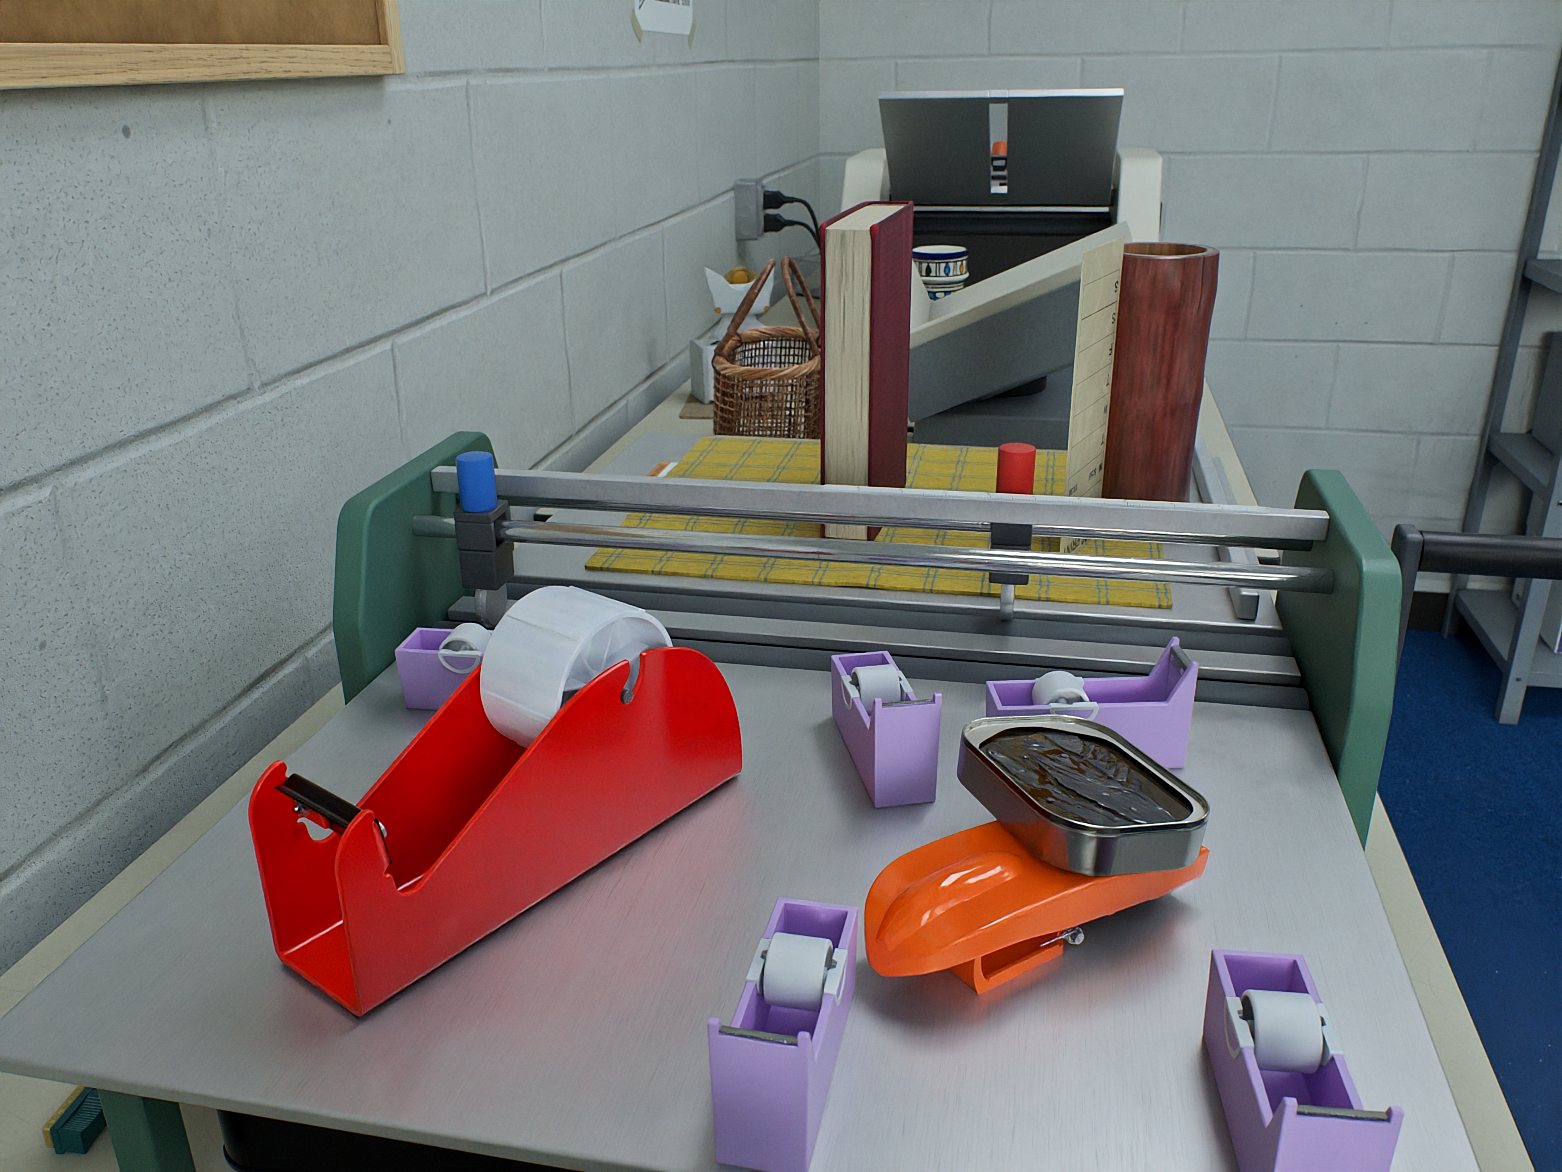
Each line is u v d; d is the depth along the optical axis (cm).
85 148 73.6
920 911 47.7
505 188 129.9
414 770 54.1
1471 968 195.7
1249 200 281.2
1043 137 180.9
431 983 49.8
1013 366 124.4
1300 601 75.5
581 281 152.6
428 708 70.7
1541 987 191.5
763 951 45.6
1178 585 84.7
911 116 180.1
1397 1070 44.6
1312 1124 35.9
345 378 102.7
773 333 156.9
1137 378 88.5
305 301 96.4
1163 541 75.2
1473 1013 186.7
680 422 170.4
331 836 51.6
